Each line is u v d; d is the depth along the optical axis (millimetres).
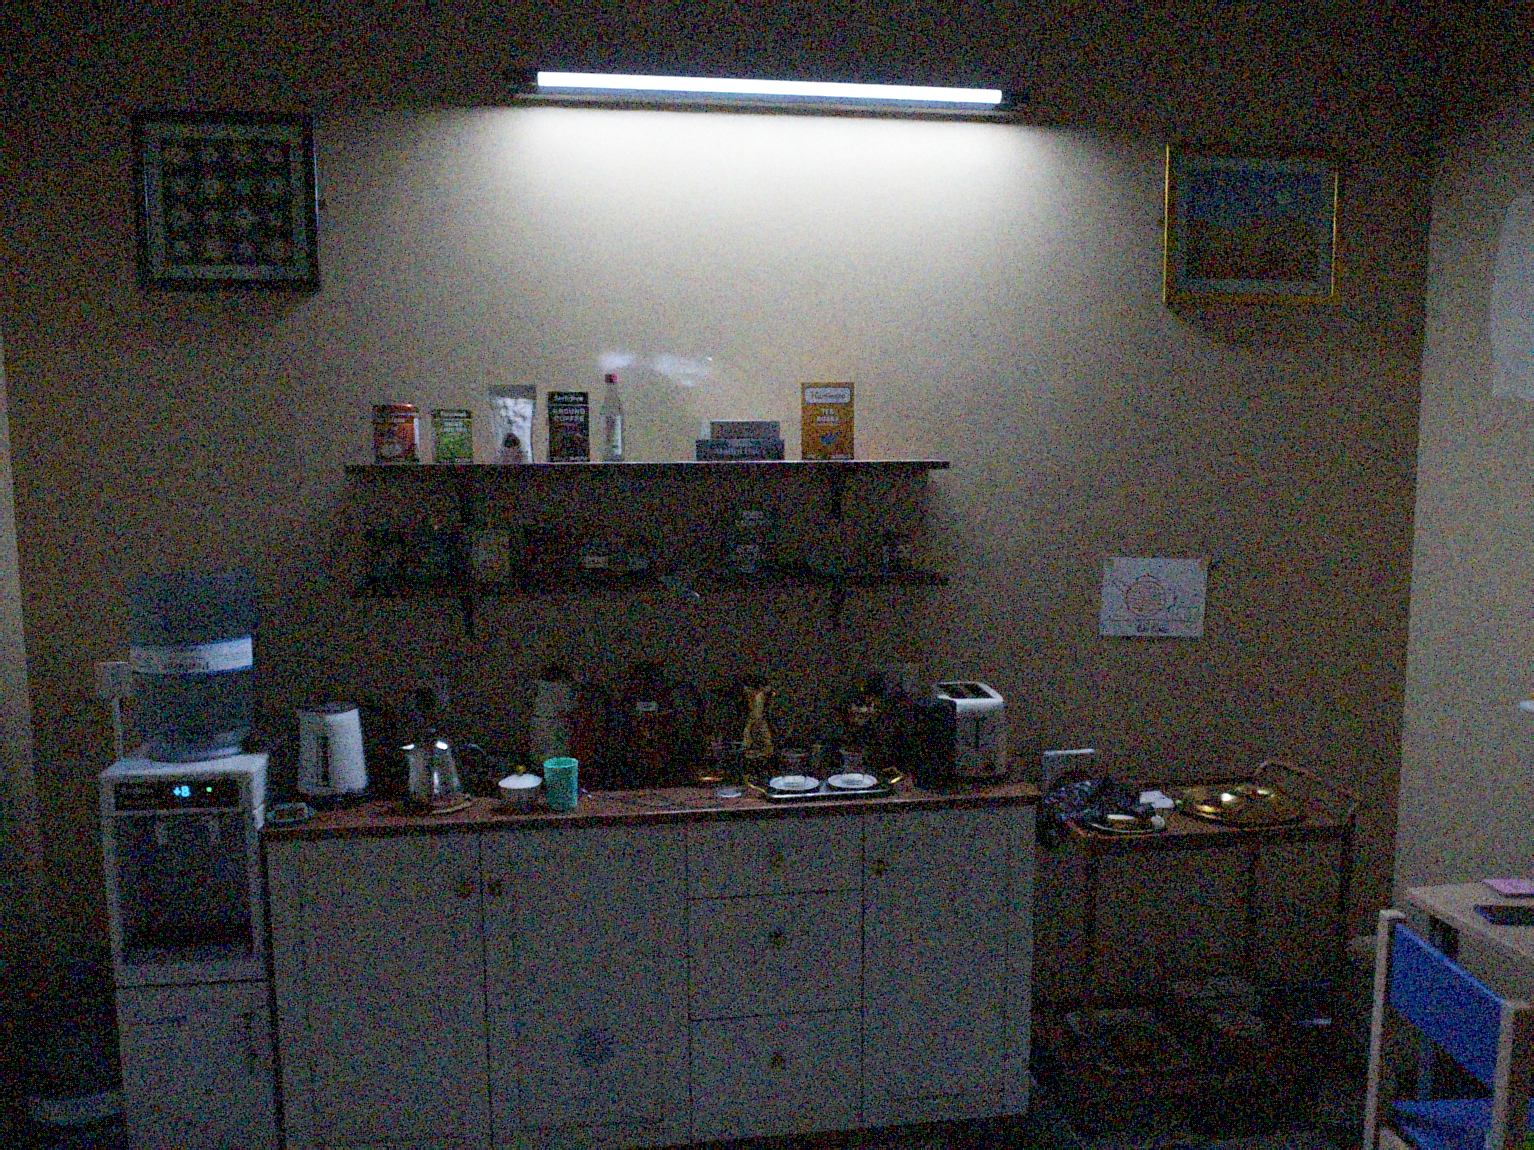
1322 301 3052
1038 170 2926
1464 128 2947
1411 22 3025
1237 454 3084
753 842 2540
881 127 2859
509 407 2730
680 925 2536
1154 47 2934
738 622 2941
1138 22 2922
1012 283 2948
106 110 2606
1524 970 2805
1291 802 2905
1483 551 2924
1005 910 2651
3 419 2627
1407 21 3023
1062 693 3086
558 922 2505
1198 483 3077
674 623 2918
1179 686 3132
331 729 2515
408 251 2733
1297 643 3169
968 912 2638
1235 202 3000
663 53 2767
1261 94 2988
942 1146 2706
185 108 2629
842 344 2903
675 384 2855
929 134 2877
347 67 2670
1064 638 3070
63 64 2582
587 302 2804
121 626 2731
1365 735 3229
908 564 2886
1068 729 3100
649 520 2882
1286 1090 2924
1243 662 3152
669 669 2929
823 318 2889
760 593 2941
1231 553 3112
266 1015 2489
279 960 2421
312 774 2514
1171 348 3027
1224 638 3136
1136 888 3179
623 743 2803
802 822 2551
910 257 2904
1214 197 2991
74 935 2791
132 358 2671
